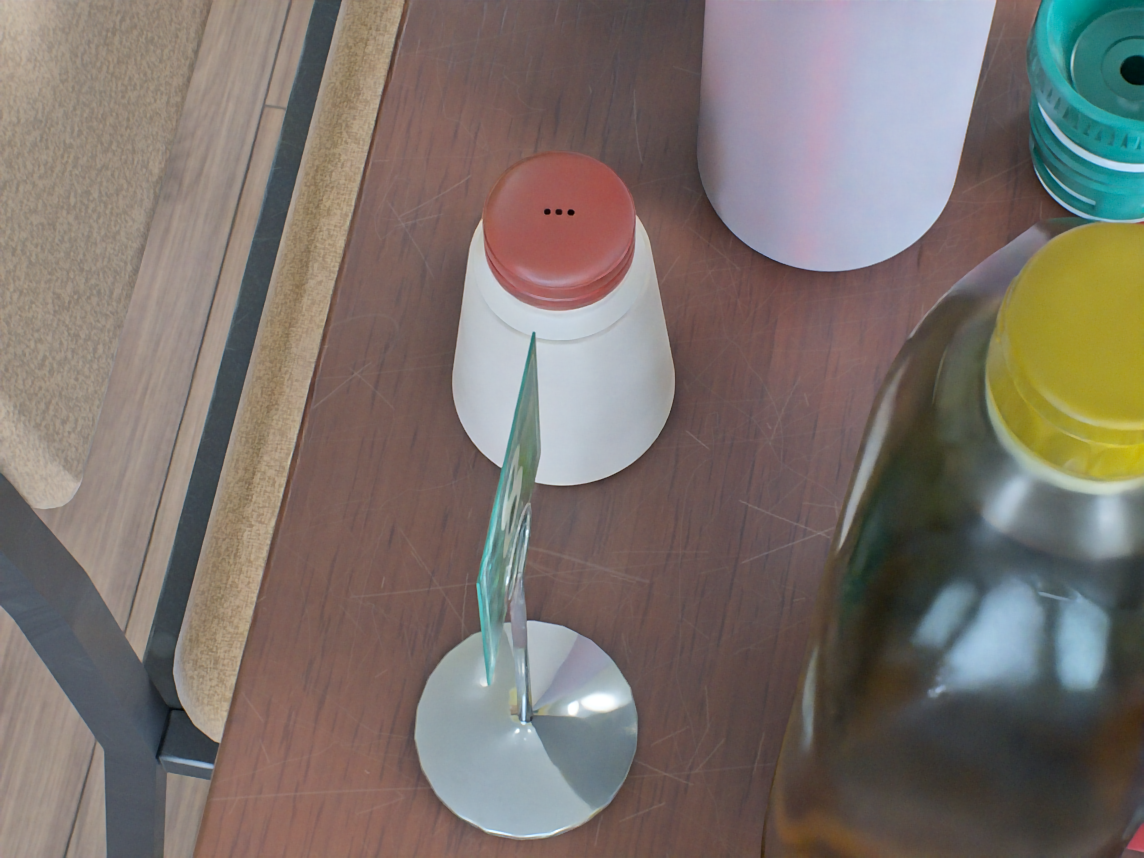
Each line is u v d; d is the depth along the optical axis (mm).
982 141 936
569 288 804
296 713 873
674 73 946
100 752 1648
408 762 868
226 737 872
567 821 858
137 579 1683
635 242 821
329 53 1296
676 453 901
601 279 806
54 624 1082
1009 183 931
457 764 862
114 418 1716
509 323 827
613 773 862
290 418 1219
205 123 1781
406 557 890
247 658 880
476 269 832
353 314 917
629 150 936
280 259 1255
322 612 884
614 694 870
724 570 888
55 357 1012
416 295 919
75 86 1004
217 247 1753
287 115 1318
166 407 1718
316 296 1238
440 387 909
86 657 1111
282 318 1238
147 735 1201
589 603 885
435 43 950
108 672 1135
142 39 1052
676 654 879
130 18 1041
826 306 917
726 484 897
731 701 874
